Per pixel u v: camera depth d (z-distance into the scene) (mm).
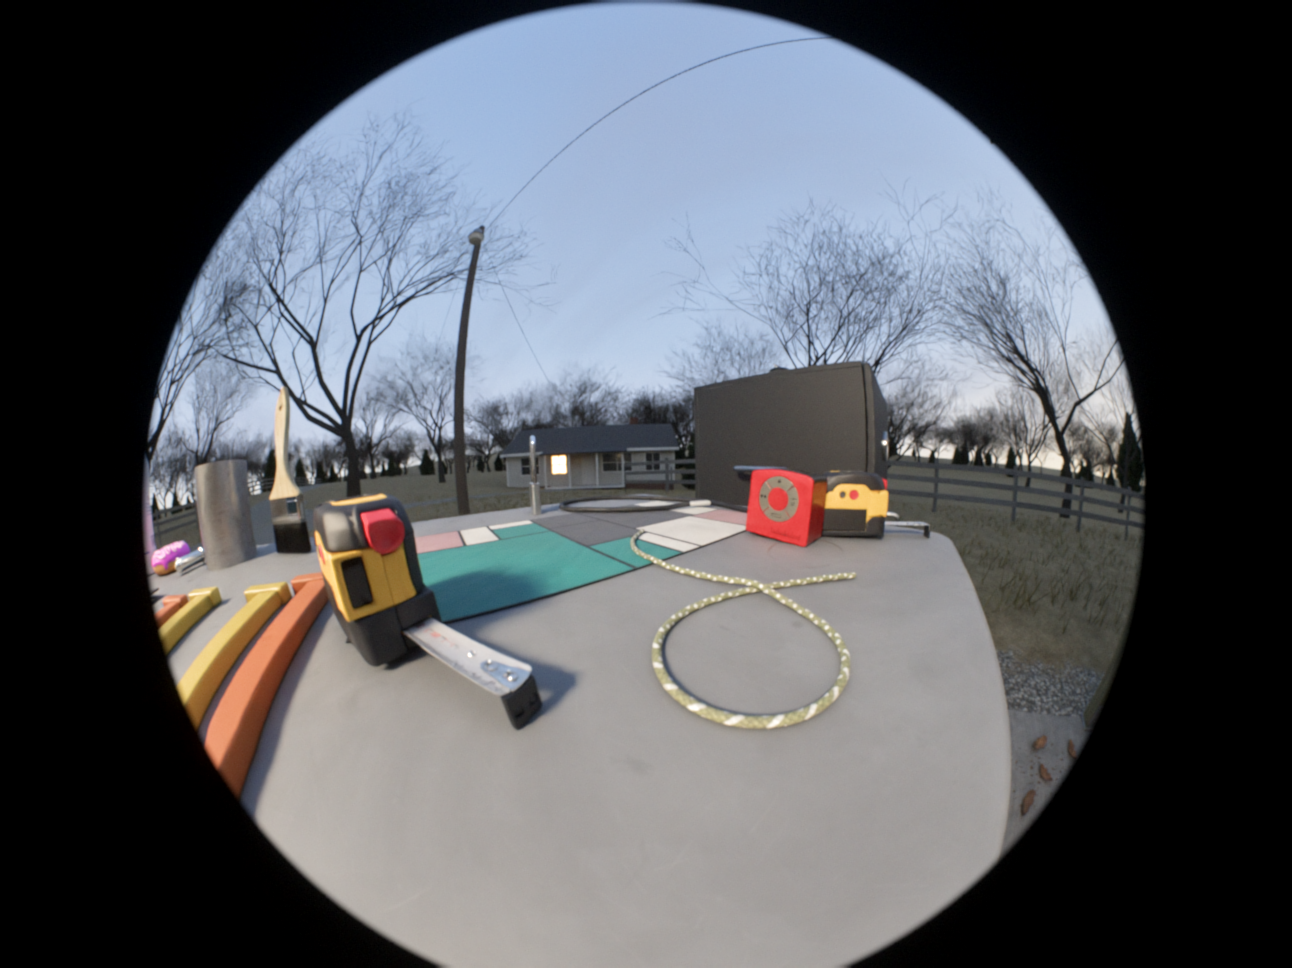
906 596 126
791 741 60
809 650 101
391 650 82
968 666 58
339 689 57
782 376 500
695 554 237
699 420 681
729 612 141
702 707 76
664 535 295
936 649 76
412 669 84
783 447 525
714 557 228
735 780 51
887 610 117
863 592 142
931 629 90
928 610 106
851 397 404
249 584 89
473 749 56
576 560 224
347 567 71
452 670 90
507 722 70
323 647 75
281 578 121
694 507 462
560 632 126
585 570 203
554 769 55
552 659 106
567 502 529
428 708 67
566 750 63
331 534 68
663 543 267
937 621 94
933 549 190
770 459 551
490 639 115
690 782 52
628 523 356
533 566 209
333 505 75
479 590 163
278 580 116
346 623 73
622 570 202
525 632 124
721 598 152
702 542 266
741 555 229
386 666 81
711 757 60
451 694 77
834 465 449
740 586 171
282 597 90
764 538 275
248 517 138
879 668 79
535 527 341
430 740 55
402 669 82
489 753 57
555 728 71
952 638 78
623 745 66
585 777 54
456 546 256
